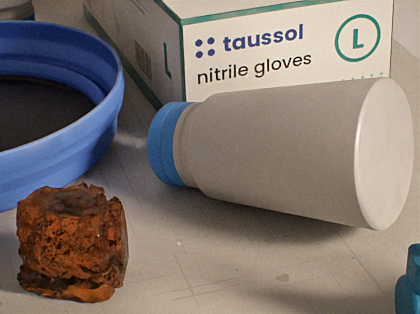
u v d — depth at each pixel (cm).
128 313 34.5
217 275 36.5
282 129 36.2
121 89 44.8
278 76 45.4
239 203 39.7
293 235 38.8
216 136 38.1
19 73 52.9
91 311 34.6
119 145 46.1
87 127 41.5
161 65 46.4
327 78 46.6
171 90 45.6
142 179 43.1
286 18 44.0
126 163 44.5
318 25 44.9
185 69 43.3
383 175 36.4
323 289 35.5
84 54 51.2
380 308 34.4
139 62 50.5
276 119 36.5
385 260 37.1
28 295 35.5
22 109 48.9
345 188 34.7
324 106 35.5
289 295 35.3
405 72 53.2
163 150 40.2
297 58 45.3
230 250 38.0
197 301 35.1
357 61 46.8
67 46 52.0
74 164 42.2
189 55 43.0
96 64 50.4
